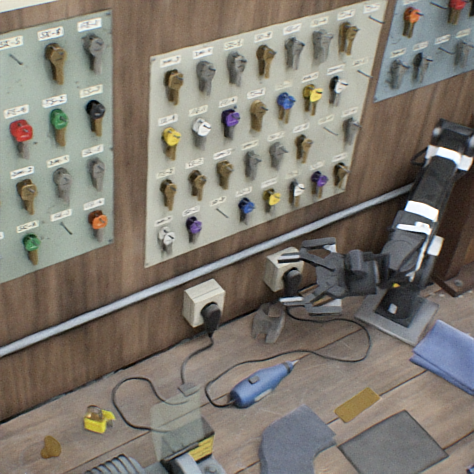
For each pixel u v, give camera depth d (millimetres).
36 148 1204
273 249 1691
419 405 1619
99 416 1505
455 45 1618
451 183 1656
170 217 1455
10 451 1491
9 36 1072
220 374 1643
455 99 1733
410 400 1627
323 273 1445
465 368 1679
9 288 1343
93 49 1127
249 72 1351
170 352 1687
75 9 1104
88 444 1511
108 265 1442
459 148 1554
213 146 1408
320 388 1637
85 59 1159
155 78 1249
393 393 1638
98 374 1614
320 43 1367
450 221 1781
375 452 1524
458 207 1748
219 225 1545
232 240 1596
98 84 1197
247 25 1290
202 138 1349
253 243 1640
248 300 1751
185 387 1242
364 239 1865
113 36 1163
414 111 1676
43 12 1080
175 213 1456
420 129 1727
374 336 1750
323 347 1723
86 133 1238
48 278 1379
